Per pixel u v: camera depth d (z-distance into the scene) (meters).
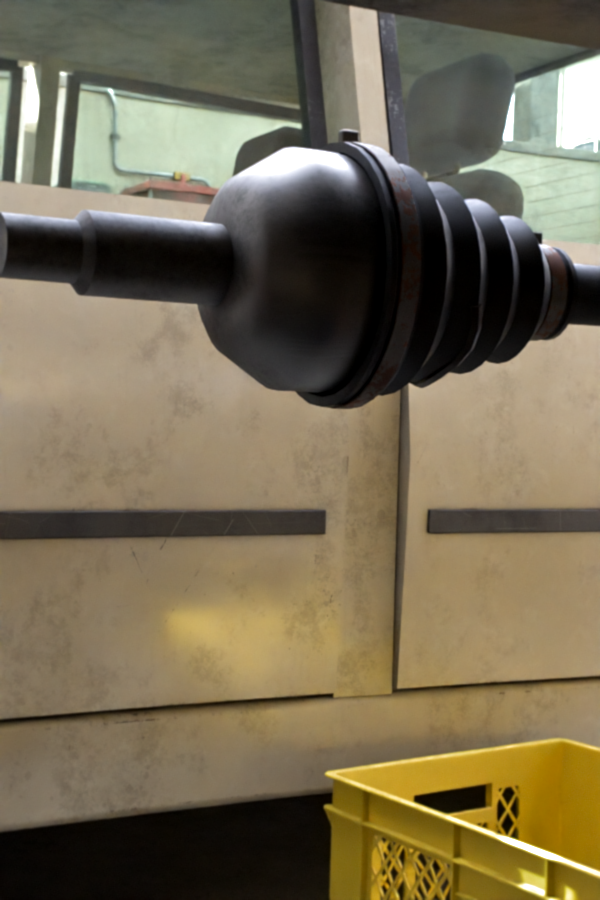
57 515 1.629
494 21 0.459
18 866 2.190
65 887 2.099
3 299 1.611
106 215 0.466
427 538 1.868
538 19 0.456
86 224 0.462
